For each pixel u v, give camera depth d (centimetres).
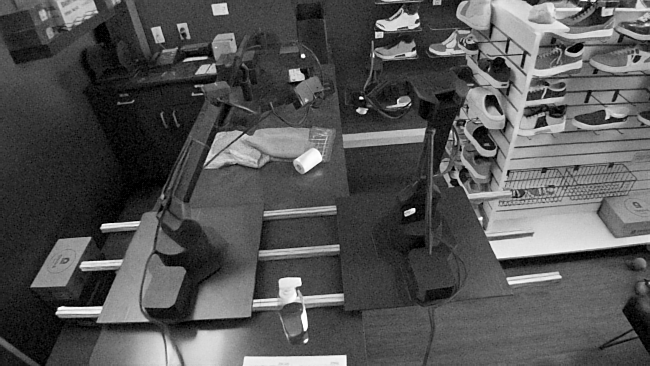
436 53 265.5
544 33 150.8
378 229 98.4
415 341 183.2
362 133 321.0
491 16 157.2
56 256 192.8
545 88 158.8
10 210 172.7
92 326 200.9
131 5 242.9
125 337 82.6
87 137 241.9
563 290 196.2
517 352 173.0
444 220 98.8
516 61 139.7
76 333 198.5
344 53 276.9
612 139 185.7
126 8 238.4
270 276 93.7
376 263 91.0
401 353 179.1
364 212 105.0
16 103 180.1
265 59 246.3
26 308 176.1
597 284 196.3
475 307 194.5
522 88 137.3
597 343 170.7
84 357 186.8
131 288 90.3
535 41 124.6
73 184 224.5
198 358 77.9
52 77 209.0
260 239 103.8
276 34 266.4
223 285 89.4
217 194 120.5
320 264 95.5
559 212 219.5
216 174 129.0
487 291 82.0
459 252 91.3
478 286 83.3
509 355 172.3
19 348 167.4
